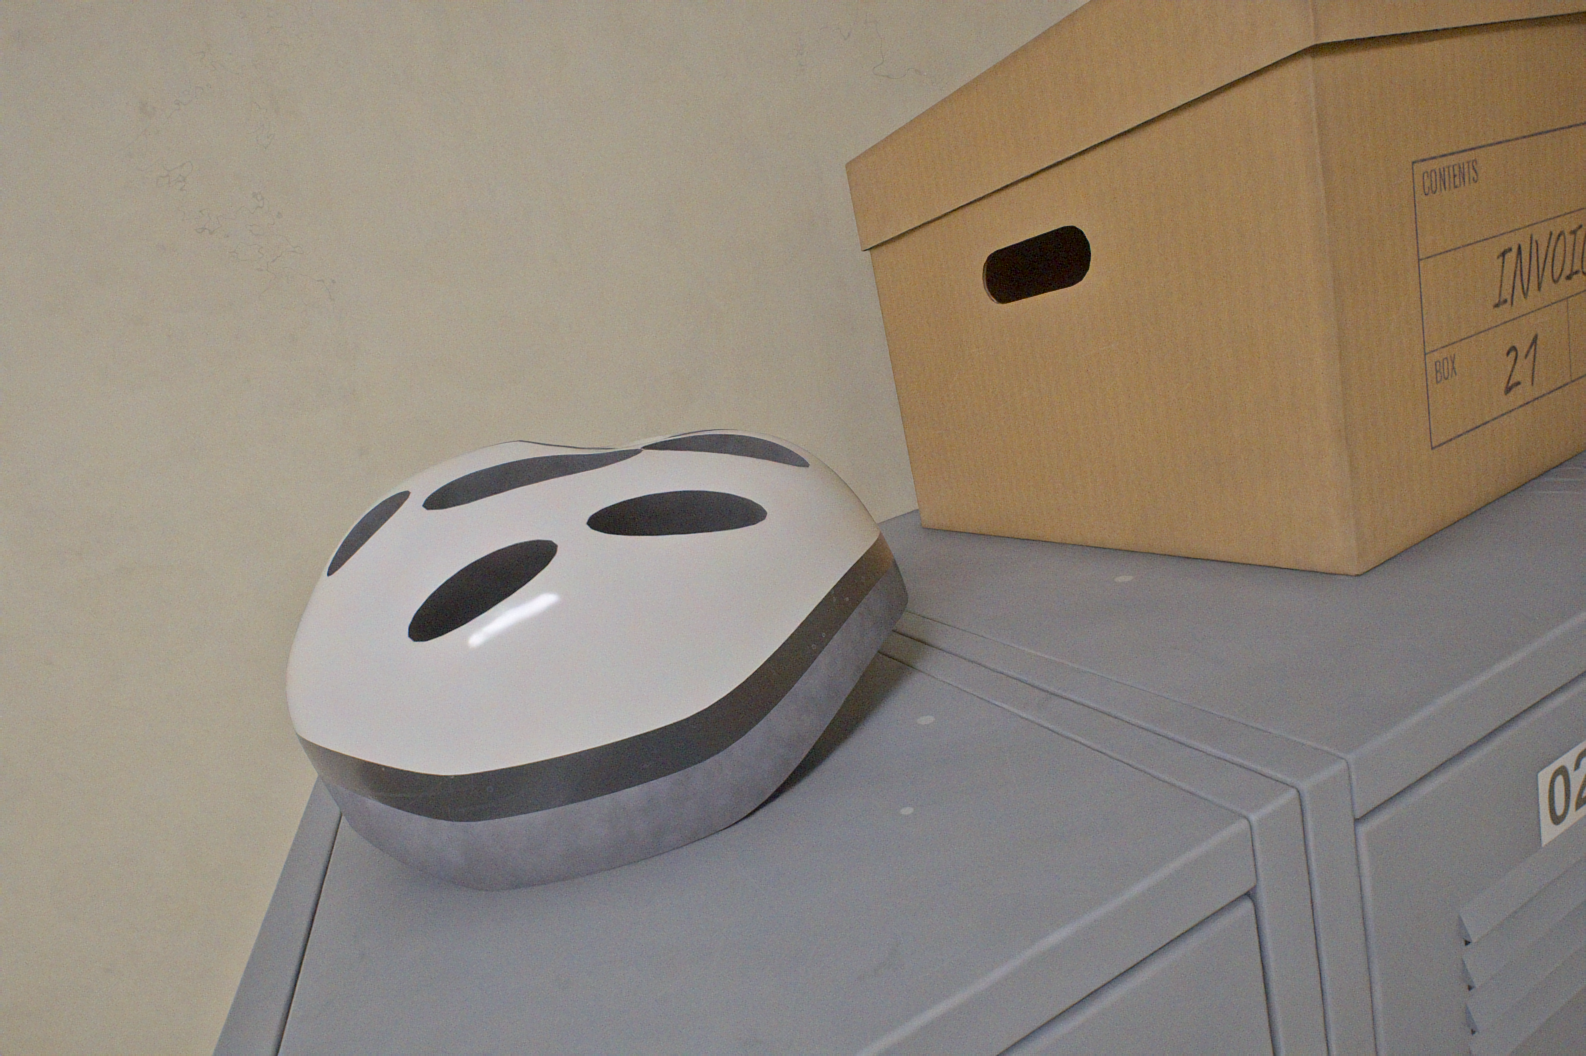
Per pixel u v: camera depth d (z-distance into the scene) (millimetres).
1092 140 392
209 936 530
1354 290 326
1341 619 310
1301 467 350
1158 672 307
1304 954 229
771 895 236
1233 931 217
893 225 545
